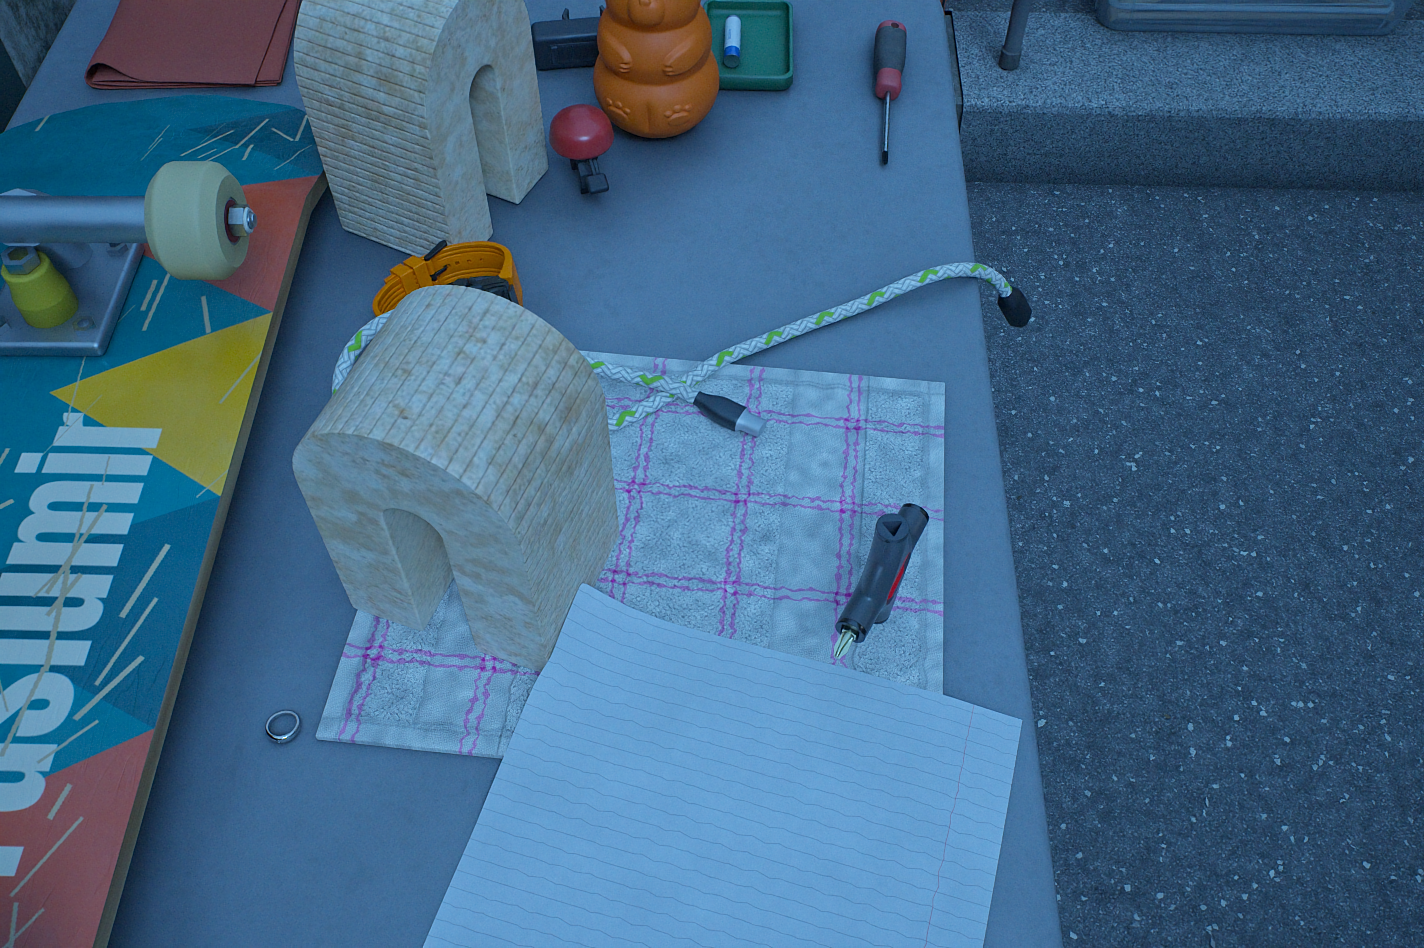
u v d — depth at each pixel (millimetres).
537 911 511
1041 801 540
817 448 645
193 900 514
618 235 741
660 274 722
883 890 516
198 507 564
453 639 580
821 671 569
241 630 587
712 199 759
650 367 676
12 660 516
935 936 505
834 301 710
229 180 587
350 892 516
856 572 601
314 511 523
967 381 676
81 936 454
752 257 730
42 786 485
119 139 739
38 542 549
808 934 505
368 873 520
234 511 626
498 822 532
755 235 741
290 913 511
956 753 547
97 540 551
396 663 573
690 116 762
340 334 695
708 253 732
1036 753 553
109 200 583
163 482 570
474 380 478
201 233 567
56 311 607
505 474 473
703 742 549
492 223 747
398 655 575
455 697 563
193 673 574
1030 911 511
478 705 561
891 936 505
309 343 691
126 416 591
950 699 562
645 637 579
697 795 537
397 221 710
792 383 670
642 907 512
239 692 568
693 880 518
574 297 712
